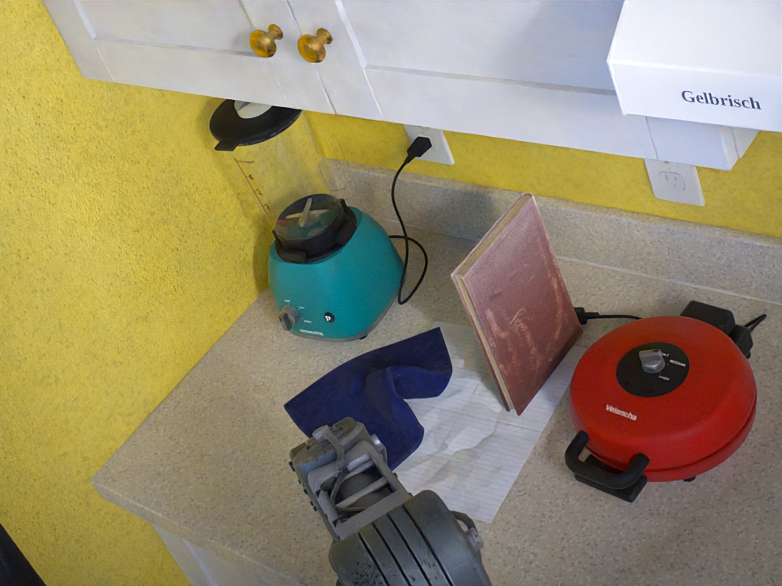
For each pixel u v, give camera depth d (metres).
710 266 1.678
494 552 1.485
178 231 1.919
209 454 1.792
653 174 1.661
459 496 1.570
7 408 1.728
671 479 1.453
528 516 1.509
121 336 1.859
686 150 1.140
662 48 0.924
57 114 1.746
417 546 0.896
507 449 1.604
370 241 1.866
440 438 1.660
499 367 1.600
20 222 1.718
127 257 1.854
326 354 1.876
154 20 1.577
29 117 1.714
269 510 1.665
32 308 1.743
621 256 1.779
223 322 2.002
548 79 1.207
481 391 1.702
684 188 1.641
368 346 1.858
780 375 1.544
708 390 1.456
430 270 1.948
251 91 1.523
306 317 1.867
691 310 1.585
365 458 1.087
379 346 1.849
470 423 1.663
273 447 1.758
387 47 1.328
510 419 1.643
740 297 1.672
